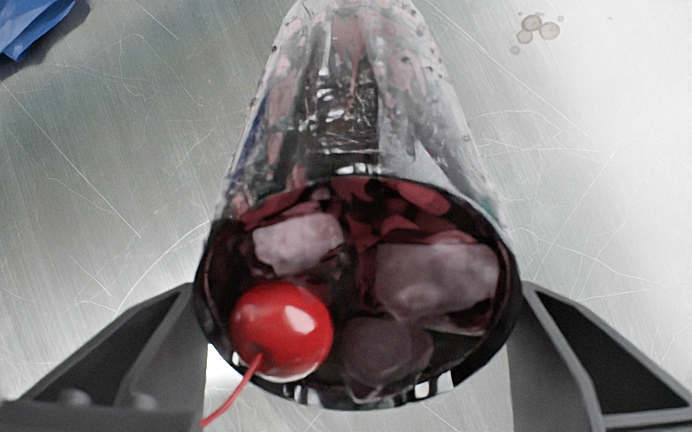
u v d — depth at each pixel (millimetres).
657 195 287
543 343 99
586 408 79
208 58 319
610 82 291
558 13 296
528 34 297
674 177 286
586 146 292
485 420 295
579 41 294
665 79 287
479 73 300
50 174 330
